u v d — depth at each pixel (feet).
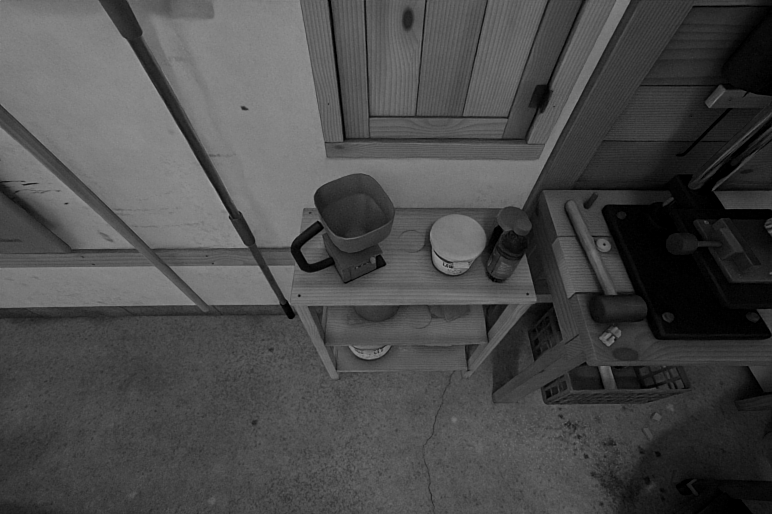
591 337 2.360
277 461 4.520
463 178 3.066
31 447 4.557
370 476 4.459
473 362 4.452
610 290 2.413
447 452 4.619
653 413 4.911
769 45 1.861
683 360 2.297
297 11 1.936
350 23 1.982
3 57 2.130
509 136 2.684
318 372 5.114
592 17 1.947
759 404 4.711
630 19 1.920
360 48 2.101
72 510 4.230
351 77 2.254
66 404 4.821
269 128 2.586
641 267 2.551
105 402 4.841
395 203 3.331
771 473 4.607
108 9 1.666
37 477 4.394
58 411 4.775
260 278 4.513
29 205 3.246
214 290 4.771
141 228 3.572
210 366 5.120
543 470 4.539
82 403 4.830
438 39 2.087
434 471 4.504
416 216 3.316
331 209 2.763
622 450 4.683
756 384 5.185
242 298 4.997
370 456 4.575
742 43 2.026
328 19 1.929
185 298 4.961
